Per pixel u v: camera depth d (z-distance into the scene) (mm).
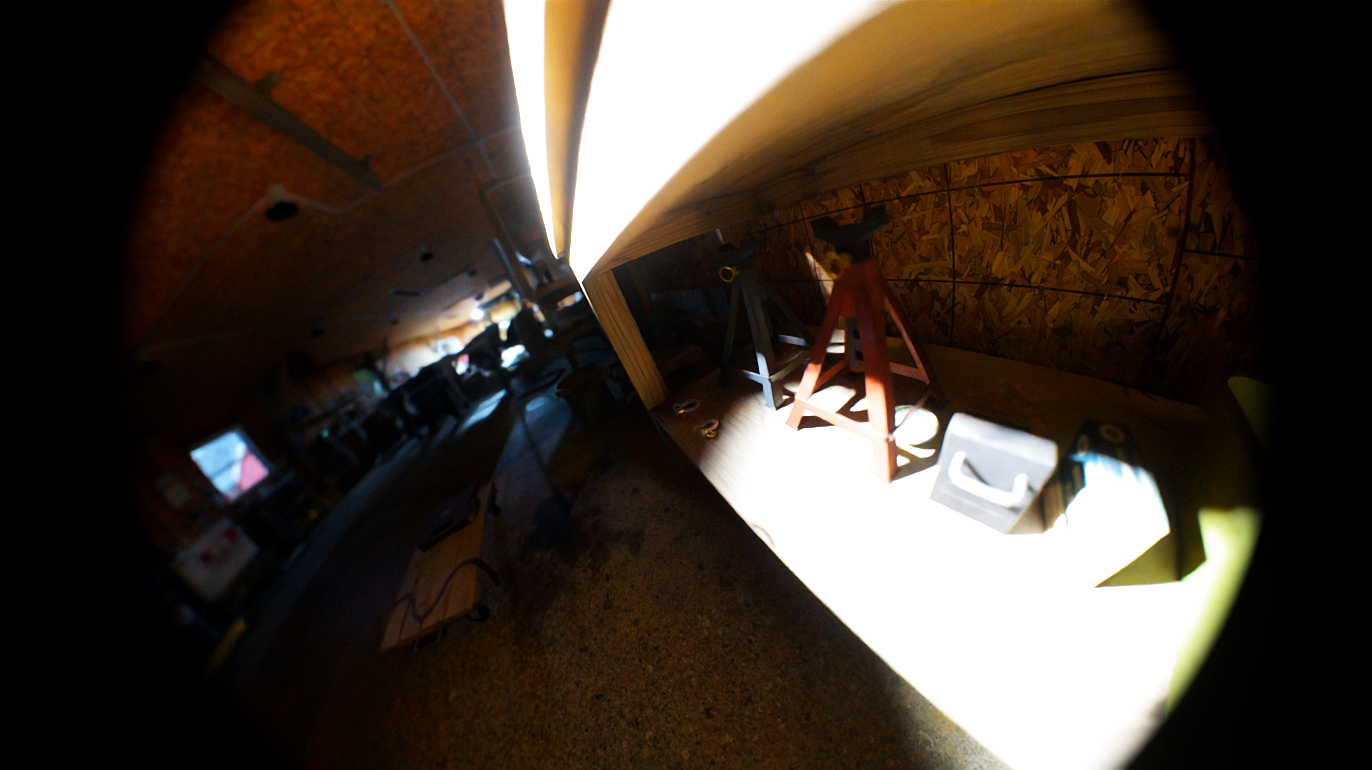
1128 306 141
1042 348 306
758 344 575
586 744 259
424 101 874
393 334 5198
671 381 1186
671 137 76
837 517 311
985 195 292
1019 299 319
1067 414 217
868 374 329
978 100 185
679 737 264
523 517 991
